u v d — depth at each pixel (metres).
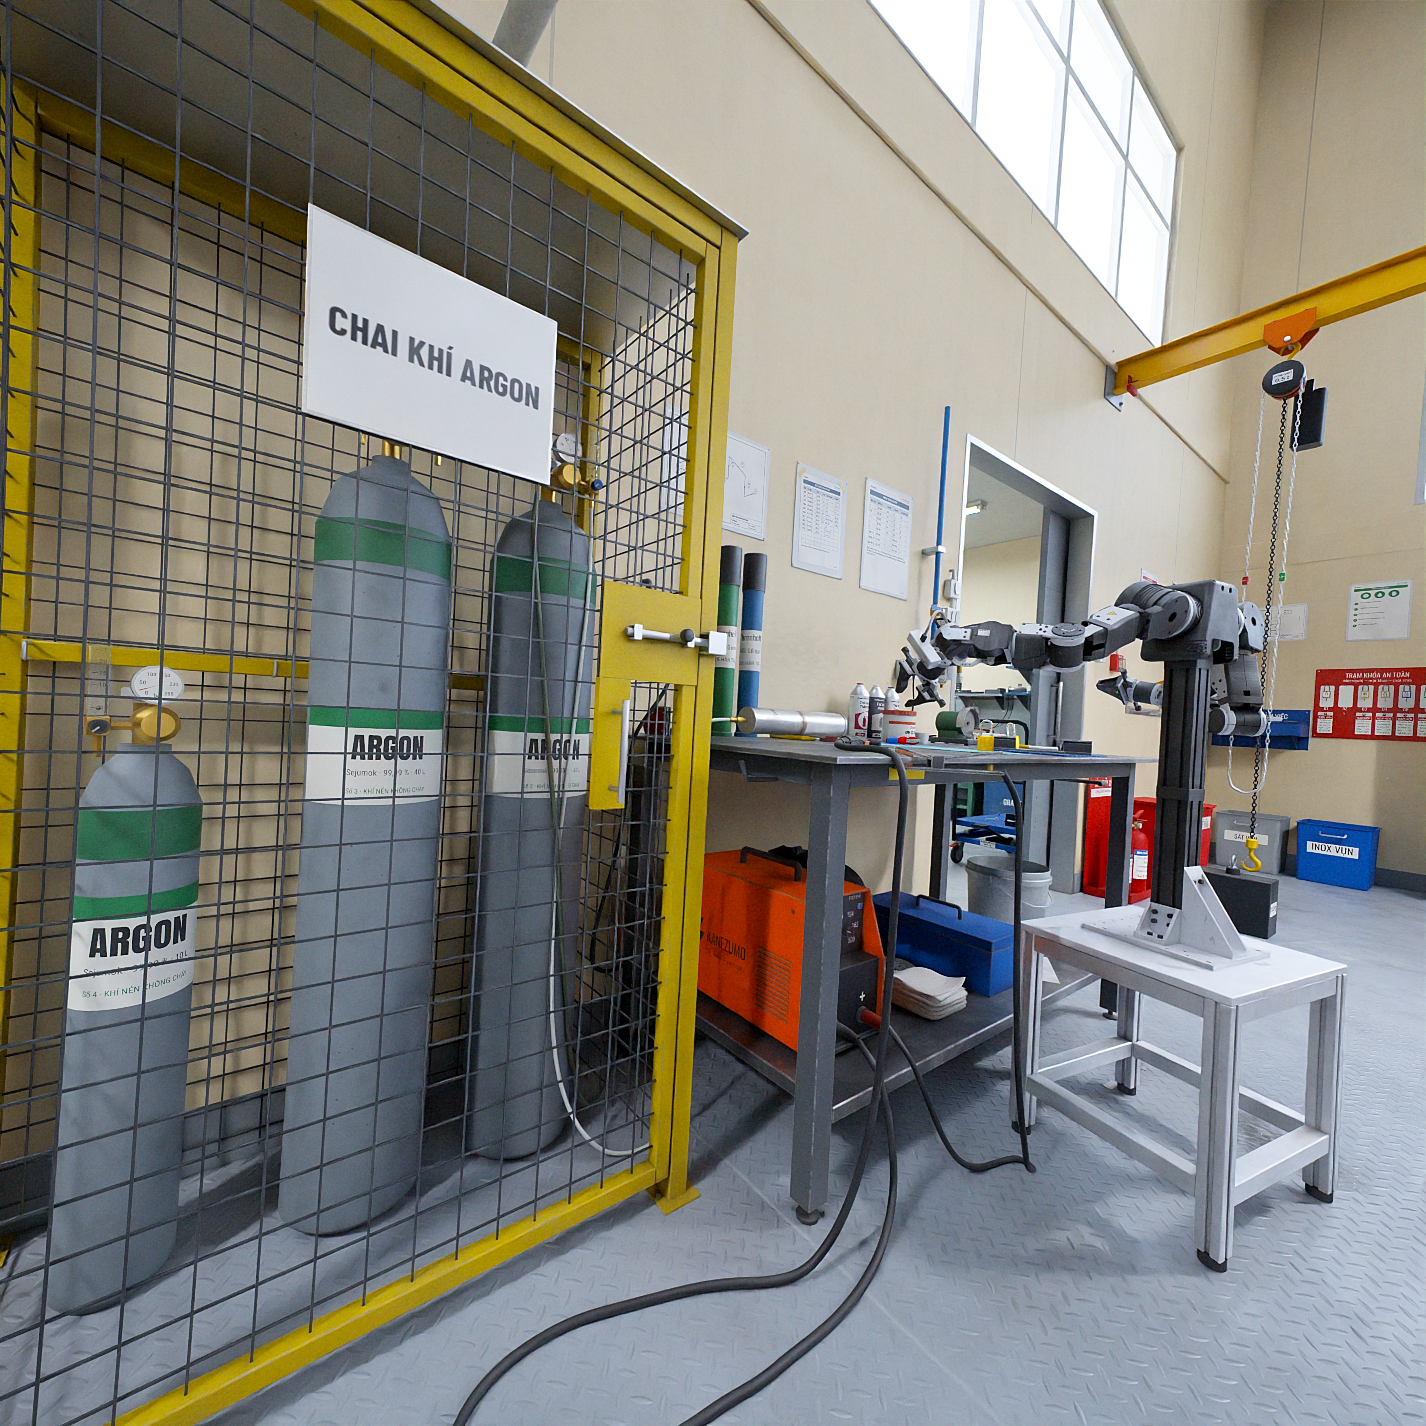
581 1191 1.070
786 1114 1.433
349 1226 1.048
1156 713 4.204
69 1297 0.899
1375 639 4.404
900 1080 1.271
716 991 1.506
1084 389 3.400
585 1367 0.868
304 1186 1.036
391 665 0.843
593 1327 0.922
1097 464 3.549
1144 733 4.199
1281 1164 1.174
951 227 2.563
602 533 1.642
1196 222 4.342
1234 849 4.645
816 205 2.081
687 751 1.138
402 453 1.341
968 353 2.684
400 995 1.084
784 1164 1.273
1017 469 2.985
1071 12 3.168
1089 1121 1.278
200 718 1.120
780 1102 1.476
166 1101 0.957
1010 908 2.029
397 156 1.040
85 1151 0.897
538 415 0.948
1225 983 1.136
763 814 2.048
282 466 1.214
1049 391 3.154
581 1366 0.869
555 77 1.519
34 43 0.908
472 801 1.420
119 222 1.068
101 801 0.896
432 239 1.217
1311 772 4.629
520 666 1.212
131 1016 0.913
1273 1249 1.145
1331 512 4.604
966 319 2.663
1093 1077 1.669
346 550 1.024
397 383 0.829
